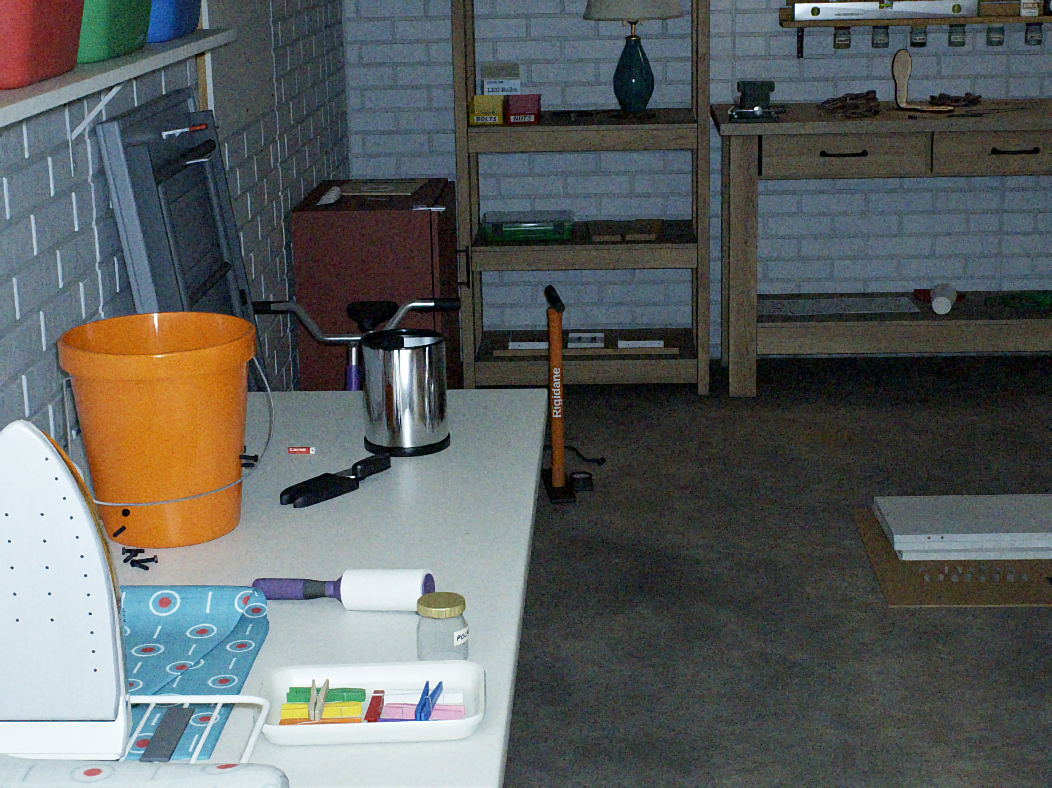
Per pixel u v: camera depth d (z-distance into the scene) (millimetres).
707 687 3802
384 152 6364
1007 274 6380
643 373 6031
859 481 5112
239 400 2481
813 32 6203
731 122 5716
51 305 2971
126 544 2483
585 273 6441
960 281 6392
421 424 2854
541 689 3812
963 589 4286
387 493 2688
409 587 2197
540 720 3667
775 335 5948
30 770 1452
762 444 5478
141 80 3555
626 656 3968
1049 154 5749
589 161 6341
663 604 4255
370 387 2857
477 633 2164
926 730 3582
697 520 4823
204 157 3543
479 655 2101
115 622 1482
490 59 6267
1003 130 5682
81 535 1452
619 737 3585
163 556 2448
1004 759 3455
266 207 4852
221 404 2445
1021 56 6189
